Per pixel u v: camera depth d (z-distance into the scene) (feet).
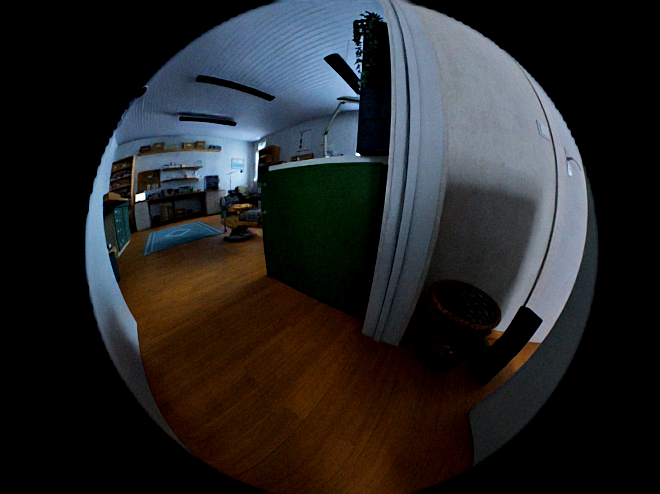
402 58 0.788
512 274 1.392
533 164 0.845
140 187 5.433
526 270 1.243
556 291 0.856
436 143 1.043
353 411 1.008
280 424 0.780
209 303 2.132
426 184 1.207
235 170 14.360
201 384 0.855
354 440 0.701
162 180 7.446
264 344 1.686
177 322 1.482
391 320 1.756
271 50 2.537
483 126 1.114
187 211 10.272
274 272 3.223
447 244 1.855
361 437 0.730
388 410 0.996
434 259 1.998
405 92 0.977
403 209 1.342
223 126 8.965
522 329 0.734
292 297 2.738
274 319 2.154
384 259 1.608
